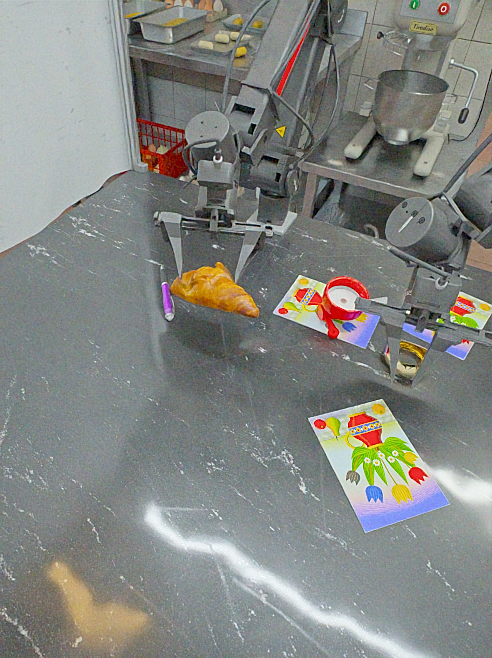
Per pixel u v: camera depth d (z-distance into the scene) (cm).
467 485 57.6
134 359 69.3
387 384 68.2
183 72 250.2
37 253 86.0
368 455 59.8
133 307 77.1
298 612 47.1
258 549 51.2
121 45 90.6
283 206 91.7
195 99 257.1
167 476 56.7
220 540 51.7
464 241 57.2
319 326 75.7
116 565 49.4
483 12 179.9
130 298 78.6
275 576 49.4
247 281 83.1
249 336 73.7
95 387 65.4
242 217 97.6
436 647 45.5
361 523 53.5
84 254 86.4
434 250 54.8
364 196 248.6
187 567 49.6
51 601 46.8
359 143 187.0
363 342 73.7
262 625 46.2
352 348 72.9
